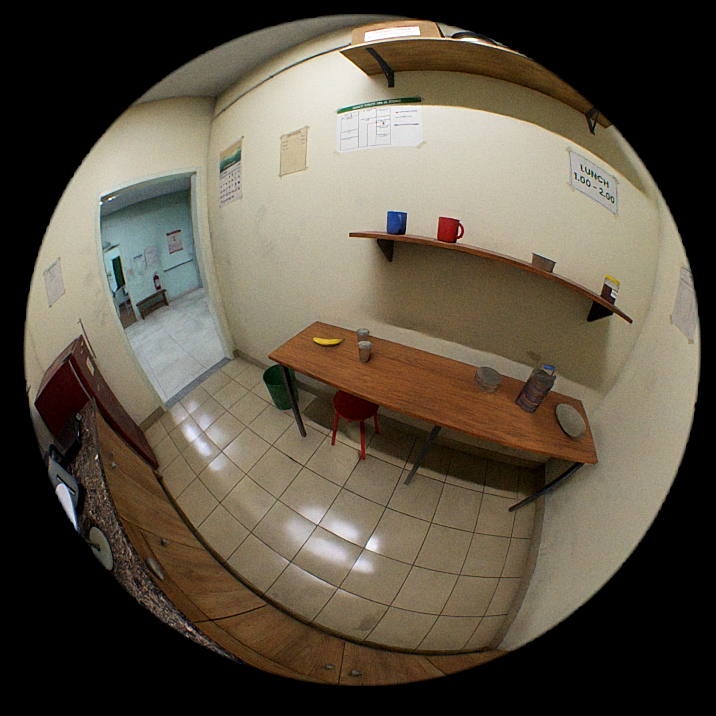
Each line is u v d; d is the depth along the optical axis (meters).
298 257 1.130
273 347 1.730
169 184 2.130
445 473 1.195
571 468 0.528
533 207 0.491
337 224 0.922
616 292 0.339
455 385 0.849
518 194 0.496
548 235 0.516
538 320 0.709
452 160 0.542
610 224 0.285
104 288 0.630
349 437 1.453
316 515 0.961
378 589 0.576
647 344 0.287
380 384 0.852
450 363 0.976
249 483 1.069
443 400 0.779
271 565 0.641
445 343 1.001
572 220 0.414
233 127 0.707
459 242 0.730
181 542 0.396
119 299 4.383
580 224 0.397
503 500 0.950
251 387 1.812
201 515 0.777
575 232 0.432
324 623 0.355
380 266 0.951
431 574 0.629
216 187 1.085
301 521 0.917
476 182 0.556
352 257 0.989
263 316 1.577
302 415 1.598
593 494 0.385
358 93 0.443
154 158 0.489
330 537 0.851
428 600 0.479
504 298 0.752
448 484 1.124
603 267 0.409
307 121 0.615
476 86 0.228
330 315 1.250
